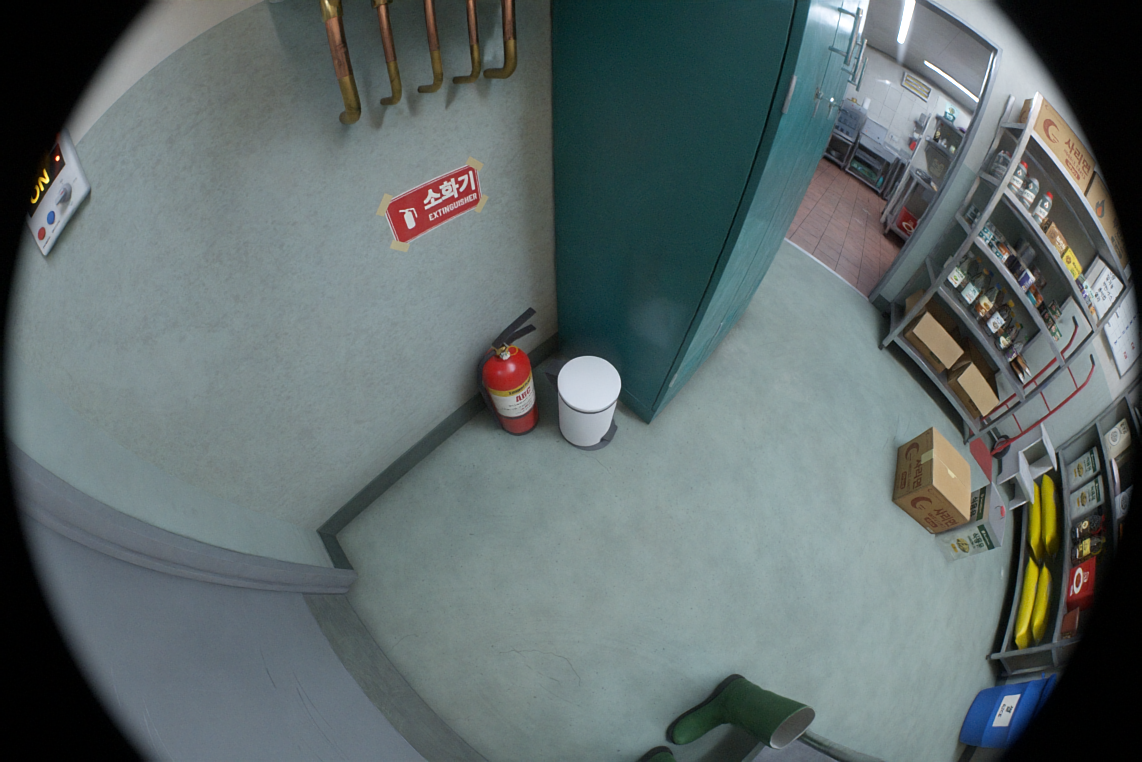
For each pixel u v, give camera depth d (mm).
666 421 1105
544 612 781
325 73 213
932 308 1111
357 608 730
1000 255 473
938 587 626
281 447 534
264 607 393
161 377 234
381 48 239
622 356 955
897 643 557
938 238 919
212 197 200
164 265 179
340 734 269
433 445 1016
